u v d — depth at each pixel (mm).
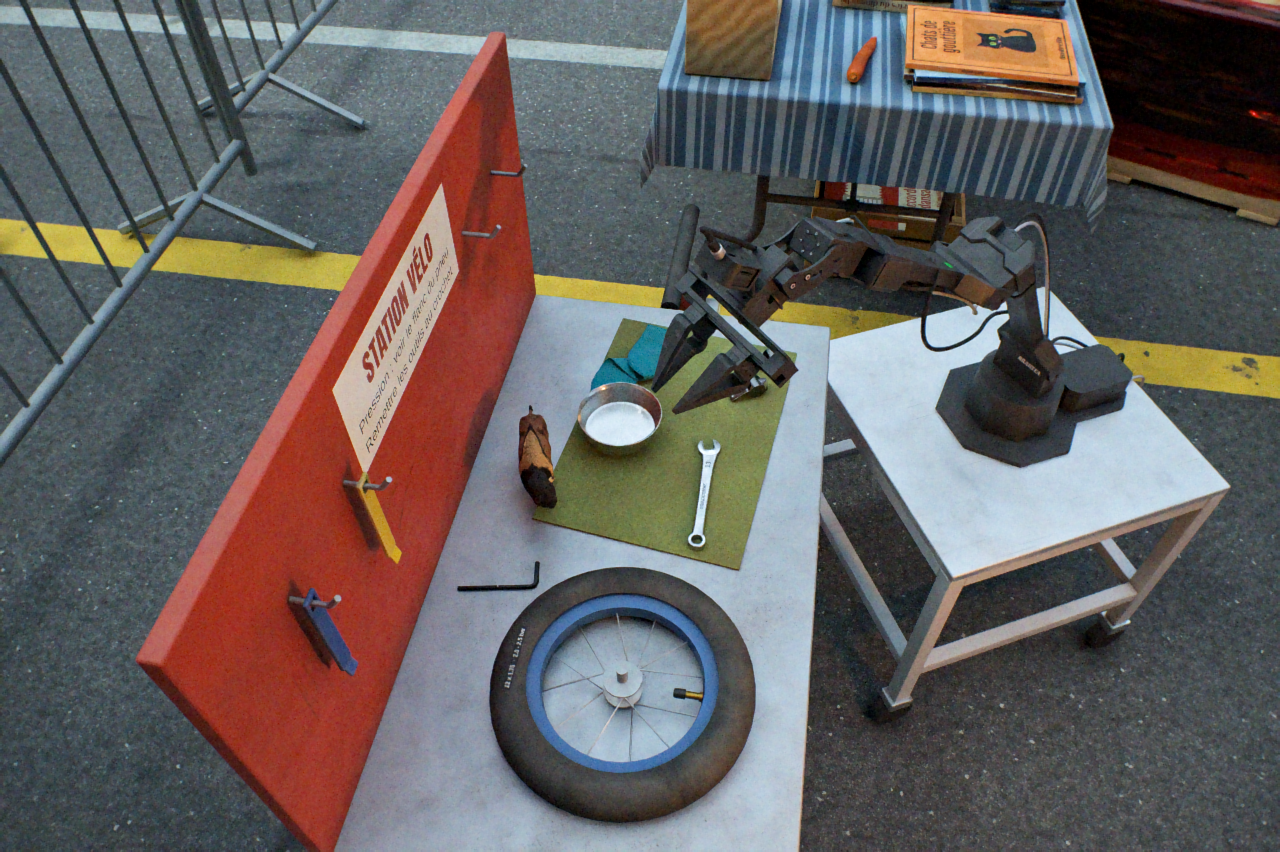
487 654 1055
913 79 1604
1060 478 1370
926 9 1712
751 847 916
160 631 609
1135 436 1421
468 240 1095
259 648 719
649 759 940
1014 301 1221
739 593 1103
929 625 1367
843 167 1669
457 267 1067
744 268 829
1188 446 1407
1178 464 1385
